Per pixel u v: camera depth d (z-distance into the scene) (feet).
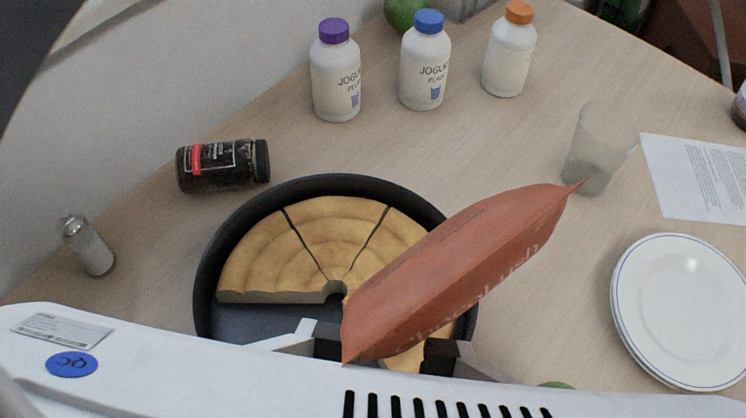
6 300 1.603
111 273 1.696
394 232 1.727
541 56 2.479
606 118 2.228
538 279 1.733
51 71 1.470
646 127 2.208
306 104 2.213
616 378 1.519
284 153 2.042
